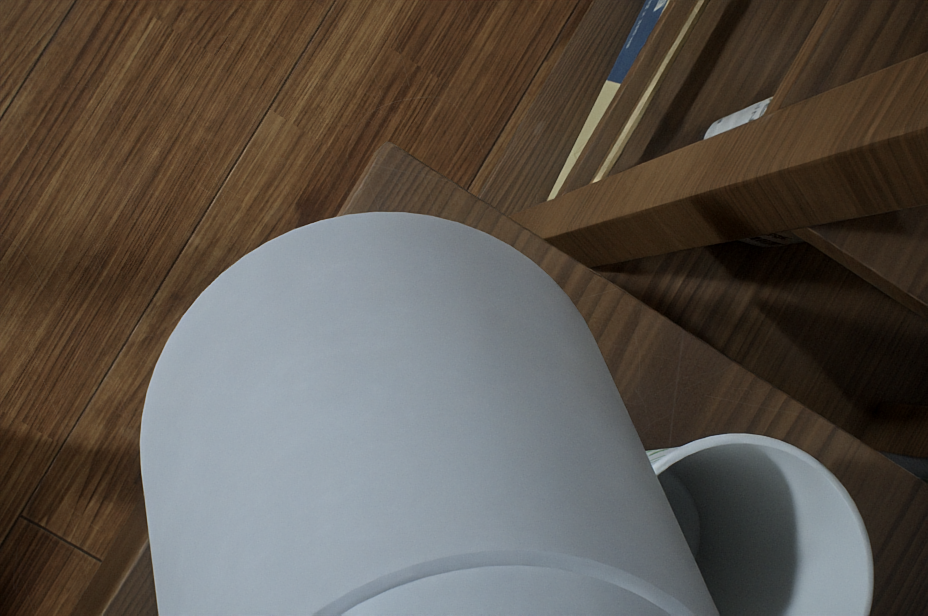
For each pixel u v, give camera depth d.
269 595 0.114
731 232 0.639
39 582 1.296
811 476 0.413
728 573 0.483
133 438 1.312
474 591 0.108
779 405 0.521
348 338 0.147
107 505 1.307
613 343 0.511
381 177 0.498
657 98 0.923
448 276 0.163
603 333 0.510
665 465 0.398
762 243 0.893
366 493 0.119
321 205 1.346
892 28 0.585
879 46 0.584
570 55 1.286
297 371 0.144
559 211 0.879
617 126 0.918
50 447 1.300
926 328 0.952
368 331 0.148
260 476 0.131
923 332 0.952
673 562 0.120
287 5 1.344
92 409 1.307
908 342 0.950
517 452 0.124
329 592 0.109
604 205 0.770
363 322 0.150
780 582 0.452
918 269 0.585
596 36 1.291
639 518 0.123
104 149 1.313
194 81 1.328
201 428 0.150
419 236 0.174
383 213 0.181
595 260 0.853
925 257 0.586
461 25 1.372
